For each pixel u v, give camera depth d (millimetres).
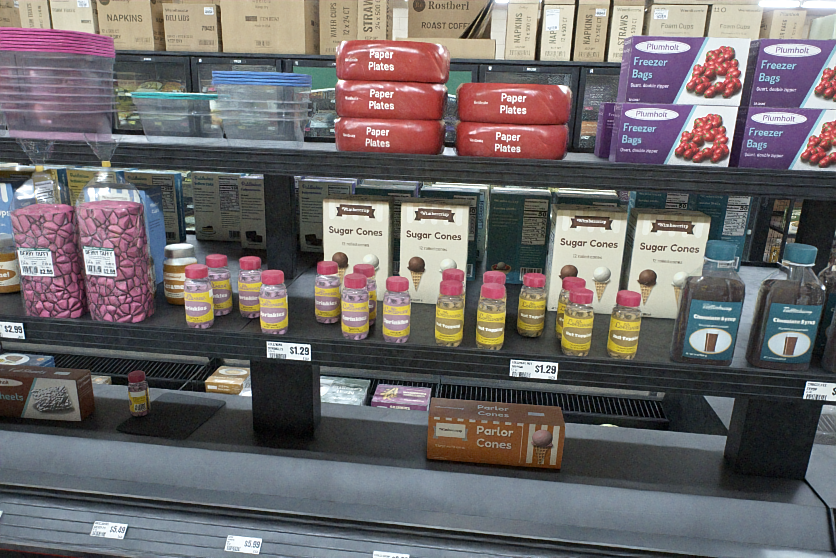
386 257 1214
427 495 1311
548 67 4694
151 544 1299
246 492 1340
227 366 2405
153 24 5075
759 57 1043
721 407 1889
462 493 1308
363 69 1134
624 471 1350
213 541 1296
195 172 1647
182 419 1501
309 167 1121
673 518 1261
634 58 1060
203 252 1570
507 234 1354
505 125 1130
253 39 4982
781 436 1319
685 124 1082
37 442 1414
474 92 1140
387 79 1132
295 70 4924
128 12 5042
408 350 996
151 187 1260
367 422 1519
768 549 1219
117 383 2509
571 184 1073
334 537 1284
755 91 1058
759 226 4853
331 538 1286
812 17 9880
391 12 5056
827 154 1075
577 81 4699
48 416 1482
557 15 4674
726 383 949
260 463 1361
